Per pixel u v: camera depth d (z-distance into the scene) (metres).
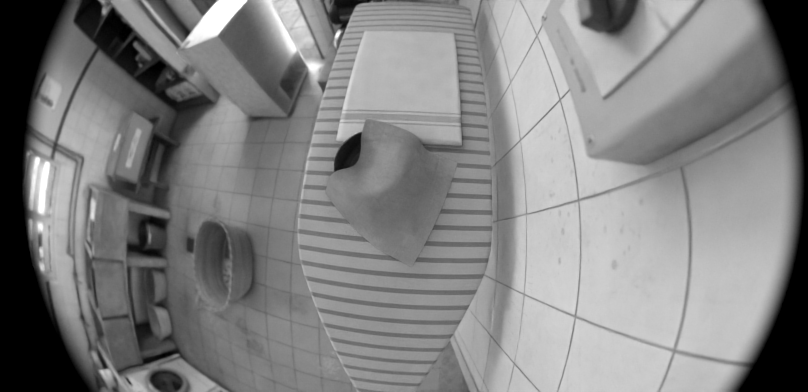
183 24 0.853
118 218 0.598
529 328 0.284
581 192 0.225
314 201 0.404
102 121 0.523
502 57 0.493
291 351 1.003
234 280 0.932
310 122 1.438
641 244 0.122
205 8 0.861
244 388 0.844
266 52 1.028
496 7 0.491
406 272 0.370
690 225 0.073
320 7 1.113
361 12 0.564
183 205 1.255
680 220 0.083
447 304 0.353
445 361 1.015
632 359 0.082
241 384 0.853
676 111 0.054
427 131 0.435
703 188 0.063
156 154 1.301
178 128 1.477
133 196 0.984
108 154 0.648
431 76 0.477
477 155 0.430
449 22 0.545
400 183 0.359
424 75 0.478
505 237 0.460
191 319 0.977
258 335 1.017
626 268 0.134
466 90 0.473
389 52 0.499
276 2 1.989
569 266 0.228
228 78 0.961
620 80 0.085
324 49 1.508
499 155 0.535
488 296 0.508
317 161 0.426
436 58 0.494
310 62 1.604
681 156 0.085
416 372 0.312
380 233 0.383
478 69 0.492
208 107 1.524
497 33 0.511
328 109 0.460
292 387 0.909
